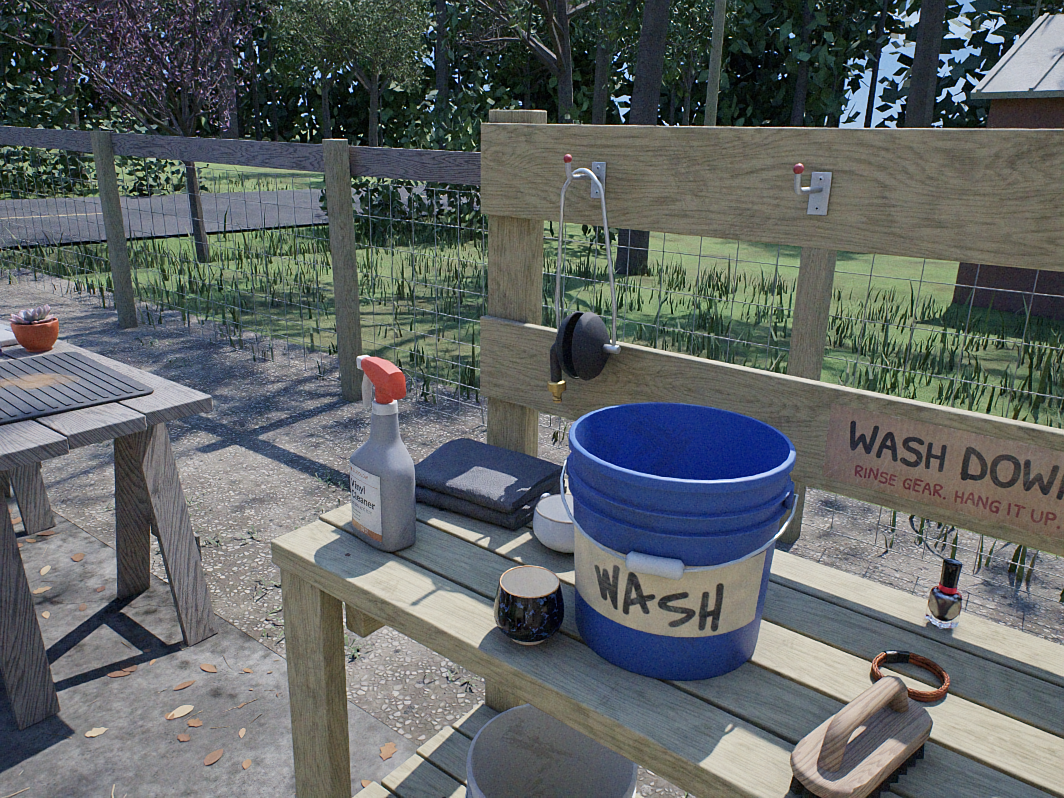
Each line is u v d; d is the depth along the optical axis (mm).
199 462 3507
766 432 930
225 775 1832
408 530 1104
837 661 901
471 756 1167
